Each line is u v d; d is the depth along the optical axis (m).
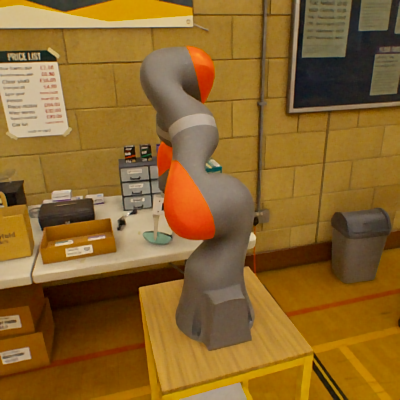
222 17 1.937
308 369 0.965
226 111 2.133
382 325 2.067
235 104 2.131
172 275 2.425
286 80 2.159
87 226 1.575
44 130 1.907
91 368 1.833
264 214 2.423
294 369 1.792
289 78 2.135
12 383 1.760
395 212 2.771
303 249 2.640
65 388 1.724
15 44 1.738
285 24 2.038
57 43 1.782
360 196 2.626
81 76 1.863
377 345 1.925
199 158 0.910
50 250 1.360
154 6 1.827
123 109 1.976
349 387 1.686
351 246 2.320
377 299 2.288
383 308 2.205
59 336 2.055
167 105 0.965
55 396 1.684
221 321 0.925
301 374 0.974
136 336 2.038
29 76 1.799
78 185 2.063
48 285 2.238
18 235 1.386
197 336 0.985
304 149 2.363
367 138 2.460
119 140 2.031
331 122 2.343
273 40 2.053
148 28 1.864
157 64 0.979
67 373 1.808
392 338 1.970
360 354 1.871
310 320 2.122
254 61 2.068
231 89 2.092
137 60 1.904
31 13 1.703
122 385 1.731
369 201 2.666
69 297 2.283
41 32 1.748
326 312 2.185
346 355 1.866
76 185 2.060
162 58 0.983
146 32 1.868
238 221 0.901
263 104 2.148
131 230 1.631
